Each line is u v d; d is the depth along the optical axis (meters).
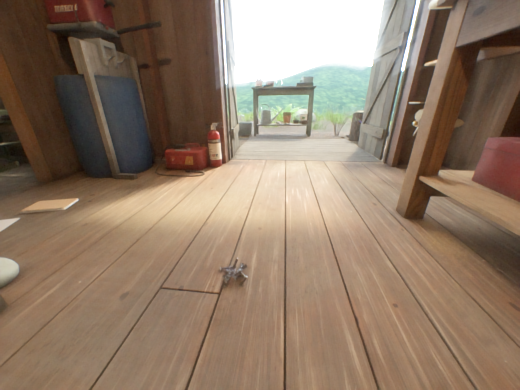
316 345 0.500
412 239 0.884
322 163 2.043
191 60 1.854
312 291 0.645
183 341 0.513
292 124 3.786
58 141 1.691
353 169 1.842
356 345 0.499
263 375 0.446
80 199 1.316
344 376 0.443
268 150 2.665
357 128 3.148
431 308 0.586
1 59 1.335
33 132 1.520
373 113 2.282
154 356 0.483
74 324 0.557
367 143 2.414
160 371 0.455
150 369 0.459
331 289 0.651
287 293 0.639
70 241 0.903
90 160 1.638
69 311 0.592
